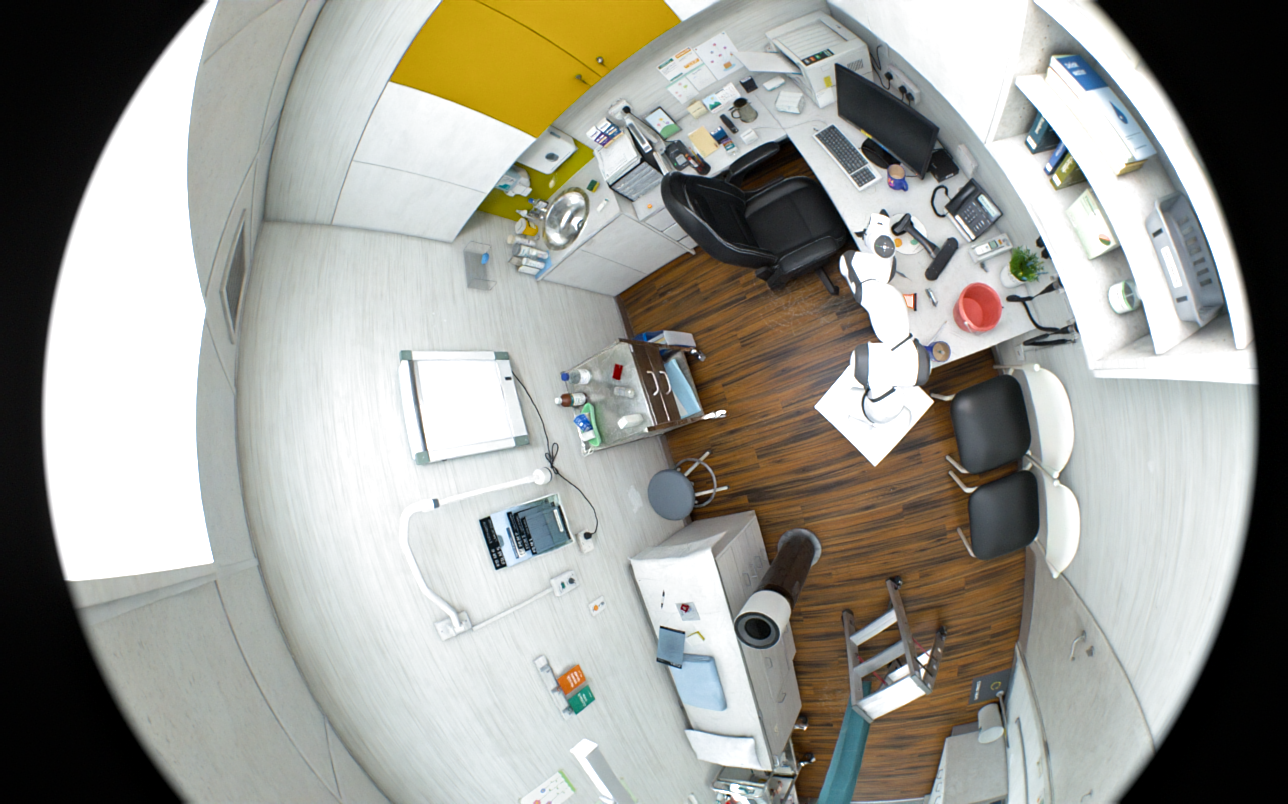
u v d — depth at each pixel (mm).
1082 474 627
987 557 1132
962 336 1020
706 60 1174
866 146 1085
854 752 1147
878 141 983
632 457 2365
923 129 703
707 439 2534
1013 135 300
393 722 727
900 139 856
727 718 1627
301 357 911
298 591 687
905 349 697
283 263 847
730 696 1594
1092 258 252
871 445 1315
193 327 260
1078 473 658
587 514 1903
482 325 1704
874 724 1783
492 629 1243
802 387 2114
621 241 2021
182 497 194
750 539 2062
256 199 541
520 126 1081
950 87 344
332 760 332
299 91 380
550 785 1024
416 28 447
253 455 684
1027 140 273
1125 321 221
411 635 967
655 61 1147
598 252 2067
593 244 1962
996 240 802
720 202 1465
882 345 738
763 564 2118
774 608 1419
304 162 661
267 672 308
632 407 1830
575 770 1162
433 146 984
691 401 2234
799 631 2203
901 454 1780
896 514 1807
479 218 1847
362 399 1111
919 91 743
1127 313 213
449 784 720
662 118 1502
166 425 166
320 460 911
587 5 599
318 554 802
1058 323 649
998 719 995
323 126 585
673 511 2145
